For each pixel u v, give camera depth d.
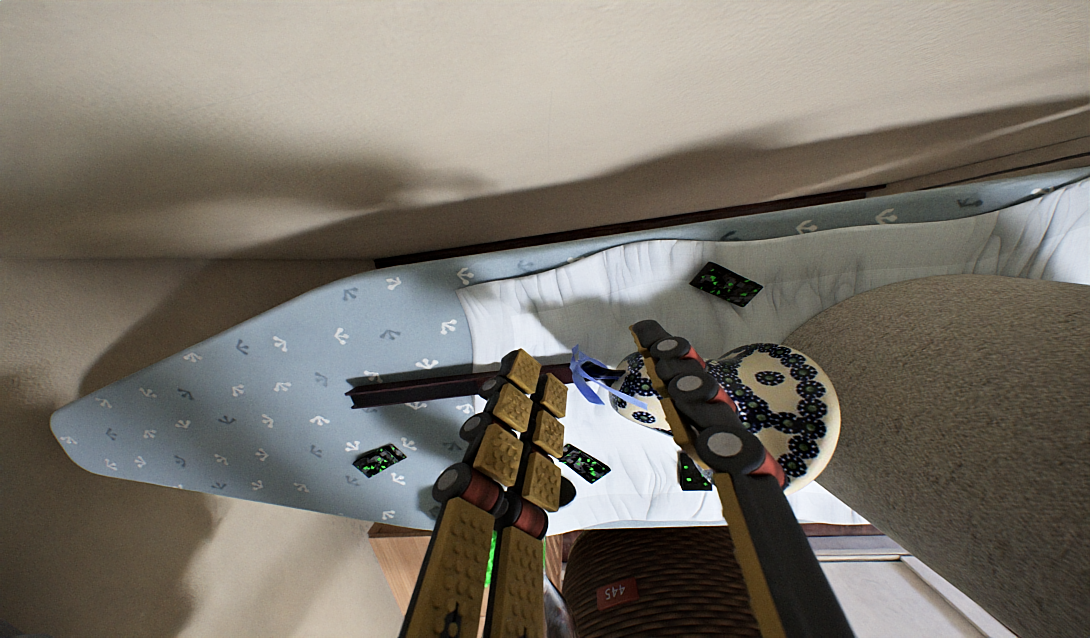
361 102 0.164
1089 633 0.108
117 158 0.187
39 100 0.131
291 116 0.168
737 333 0.260
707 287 0.245
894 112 0.294
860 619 1.028
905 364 0.176
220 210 0.313
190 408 0.336
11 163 0.176
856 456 0.184
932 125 0.356
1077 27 0.186
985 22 0.168
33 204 0.237
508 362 0.158
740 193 0.698
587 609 0.421
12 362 0.377
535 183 0.374
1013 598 0.127
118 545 0.428
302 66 0.132
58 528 0.385
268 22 0.109
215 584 0.519
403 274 0.275
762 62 0.177
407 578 0.739
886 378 0.180
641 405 0.175
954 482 0.142
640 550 0.458
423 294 0.278
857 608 1.059
